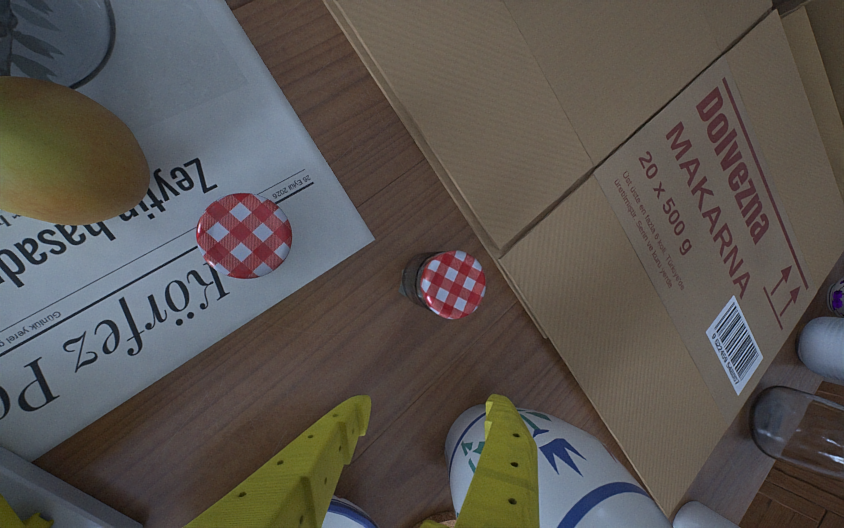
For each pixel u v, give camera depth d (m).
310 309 0.243
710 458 0.409
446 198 0.280
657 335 0.356
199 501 0.220
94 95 0.198
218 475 0.224
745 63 0.405
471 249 0.289
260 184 0.230
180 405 0.216
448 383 0.283
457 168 0.272
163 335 0.212
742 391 0.410
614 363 0.334
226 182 0.223
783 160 0.437
